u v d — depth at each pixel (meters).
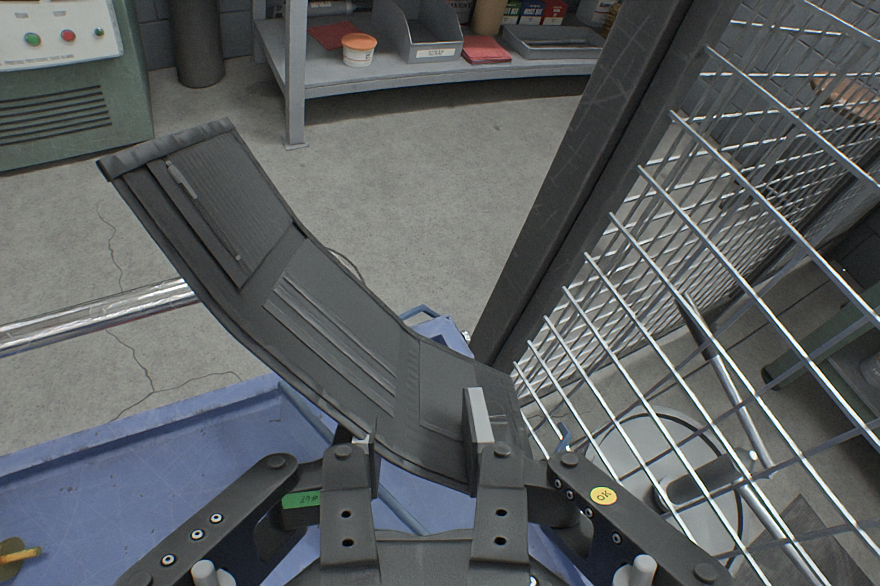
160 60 1.686
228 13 1.684
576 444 1.103
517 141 1.815
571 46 2.030
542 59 1.881
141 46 1.457
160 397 0.971
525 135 1.853
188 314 1.110
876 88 1.537
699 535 0.657
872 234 1.672
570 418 1.143
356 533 0.098
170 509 0.238
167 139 0.137
